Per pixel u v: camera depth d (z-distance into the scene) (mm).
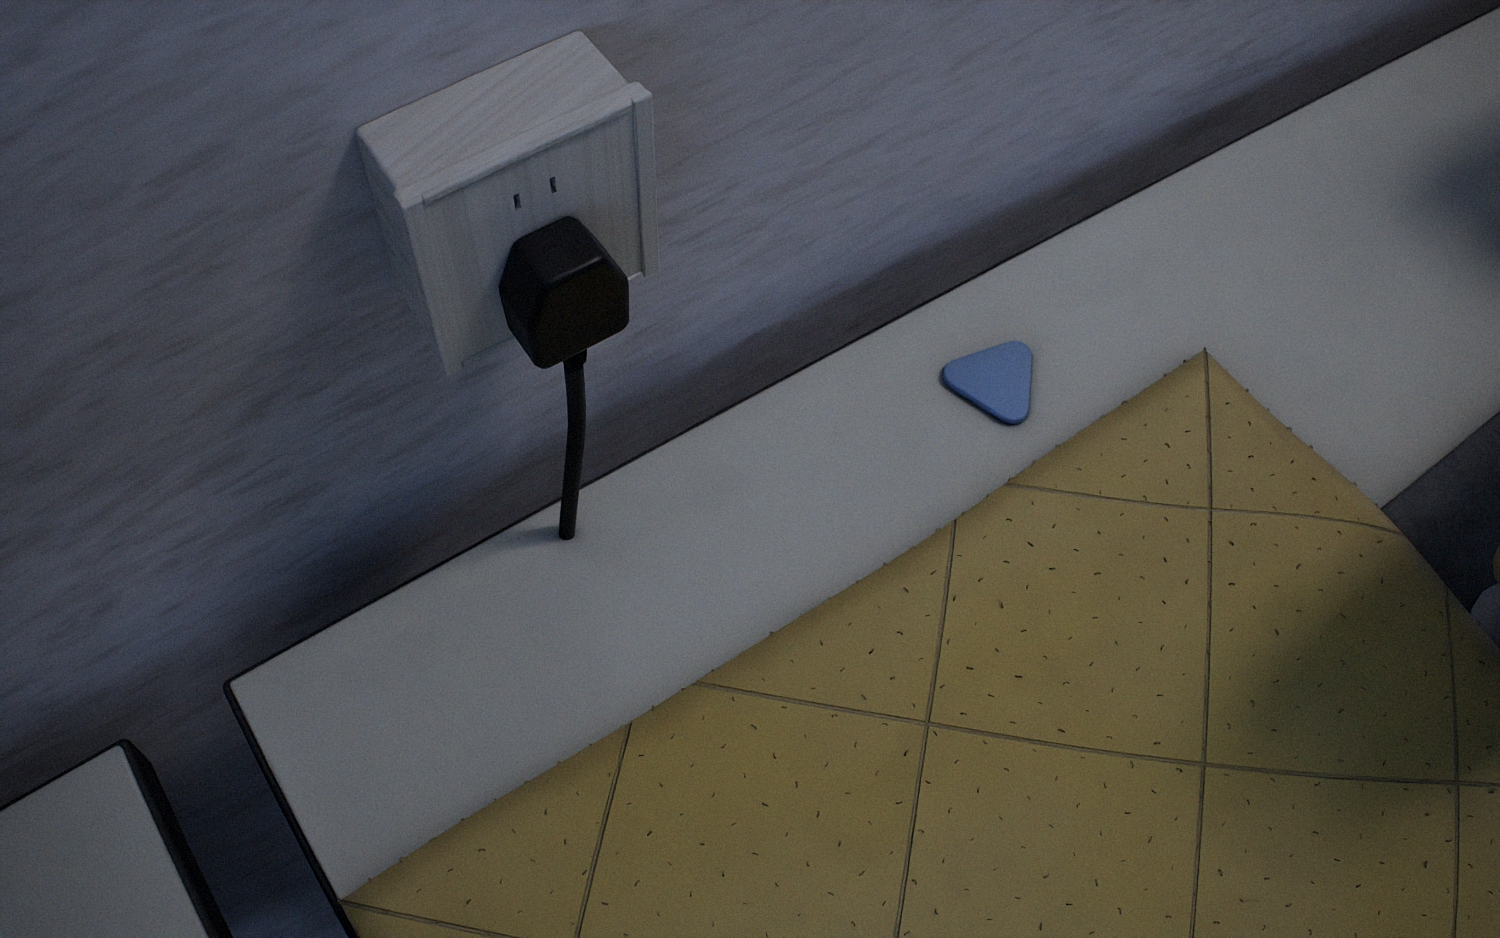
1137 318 648
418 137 417
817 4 500
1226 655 543
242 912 823
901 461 607
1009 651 554
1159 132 732
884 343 639
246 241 430
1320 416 621
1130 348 639
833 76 539
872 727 538
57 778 533
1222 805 517
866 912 501
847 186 604
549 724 545
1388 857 499
